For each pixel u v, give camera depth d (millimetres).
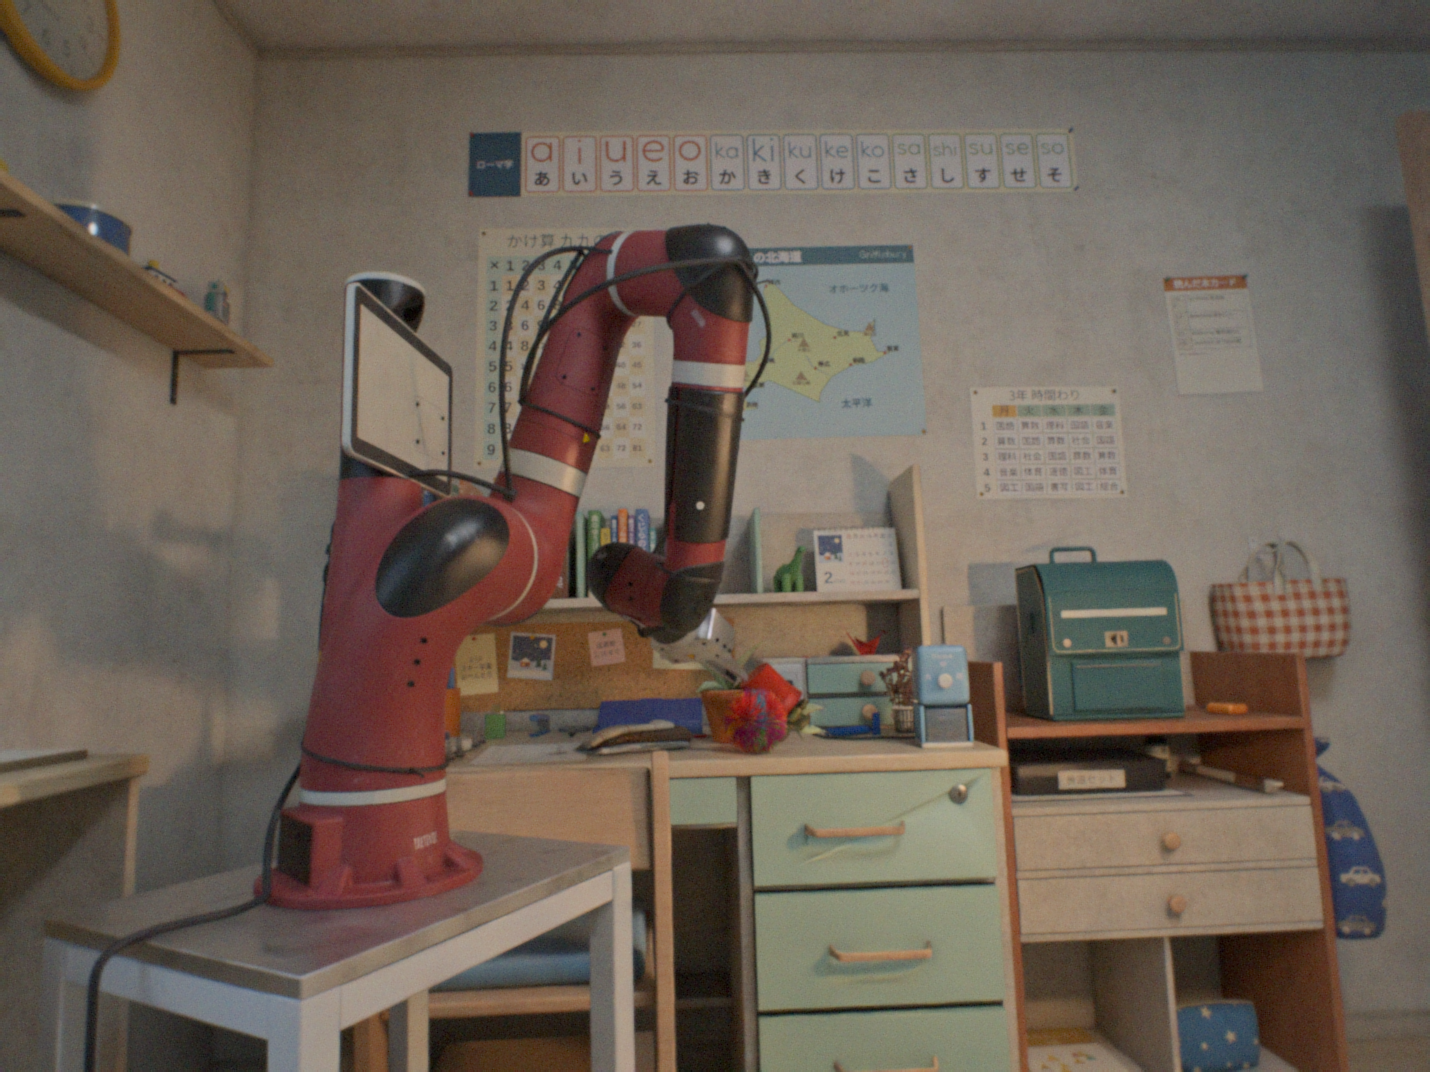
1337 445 2065
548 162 2112
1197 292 2107
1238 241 2129
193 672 1800
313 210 2083
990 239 2114
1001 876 1349
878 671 1757
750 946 1327
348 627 806
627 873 944
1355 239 2137
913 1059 1293
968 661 1749
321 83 2128
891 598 1775
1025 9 2069
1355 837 1601
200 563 1837
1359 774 1962
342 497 862
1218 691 1866
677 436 1028
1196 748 1939
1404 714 1982
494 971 1220
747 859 1344
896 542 1904
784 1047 1291
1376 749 1970
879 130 2144
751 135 2134
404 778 809
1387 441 2069
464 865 833
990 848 1336
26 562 1345
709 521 1036
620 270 1036
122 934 686
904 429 2043
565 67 2148
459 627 839
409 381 910
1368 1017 1886
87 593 1483
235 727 1918
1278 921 1558
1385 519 2043
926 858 1332
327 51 2130
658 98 2143
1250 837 1577
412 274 2067
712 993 1717
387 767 799
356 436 785
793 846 1330
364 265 2068
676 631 1092
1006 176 2135
